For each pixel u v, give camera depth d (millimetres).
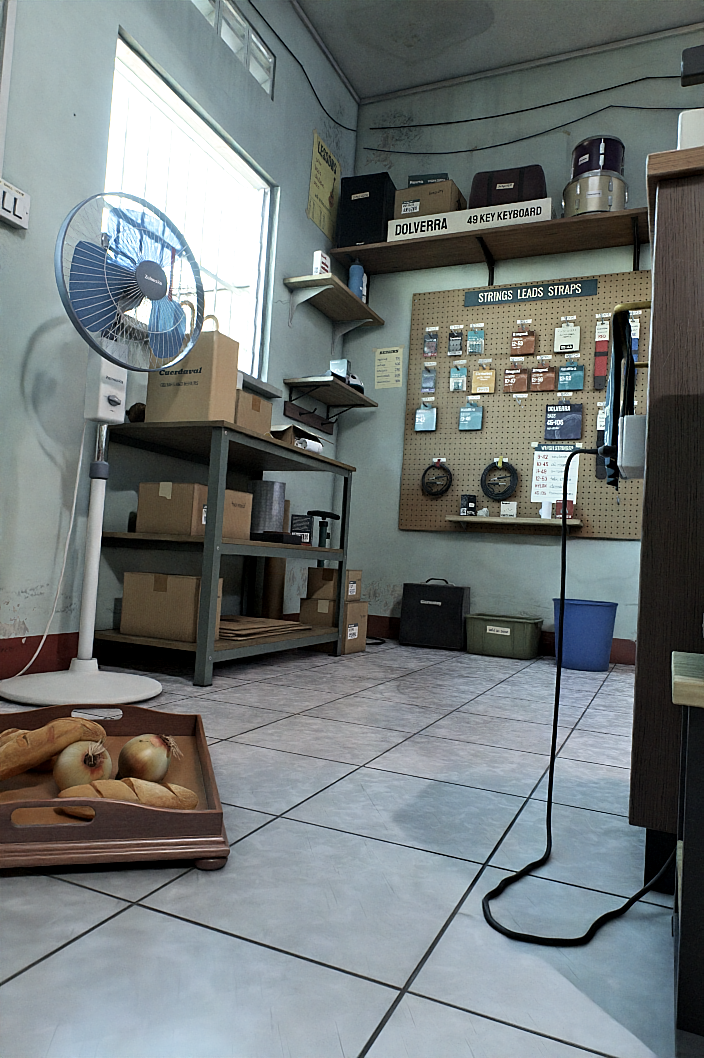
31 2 1912
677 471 844
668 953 720
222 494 2020
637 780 839
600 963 693
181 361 2099
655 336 864
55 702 1607
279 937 704
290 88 3166
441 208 3305
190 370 2084
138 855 816
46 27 1959
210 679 2002
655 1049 571
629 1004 629
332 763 1316
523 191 3170
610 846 995
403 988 635
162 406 2117
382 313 3682
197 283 1916
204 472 2698
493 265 3455
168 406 2108
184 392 2087
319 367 3527
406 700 1968
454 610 3195
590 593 3176
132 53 2315
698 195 855
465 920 761
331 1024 577
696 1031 544
